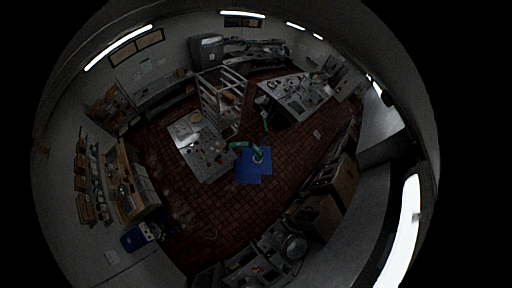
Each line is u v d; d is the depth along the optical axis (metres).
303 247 1.505
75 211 0.428
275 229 2.228
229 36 2.463
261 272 1.373
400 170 0.329
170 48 1.892
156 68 2.175
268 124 3.344
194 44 1.981
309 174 2.961
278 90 2.675
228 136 3.097
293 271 1.284
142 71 1.930
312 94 2.878
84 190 0.720
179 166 2.738
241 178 2.765
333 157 2.269
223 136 3.088
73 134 0.691
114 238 0.948
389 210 0.282
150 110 2.842
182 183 2.619
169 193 2.510
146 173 2.427
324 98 2.941
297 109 2.745
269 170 1.991
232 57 3.111
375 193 0.482
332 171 1.722
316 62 3.861
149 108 2.866
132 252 1.029
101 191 1.090
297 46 3.905
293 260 1.557
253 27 2.400
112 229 1.030
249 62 3.309
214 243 2.250
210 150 1.972
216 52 2.317
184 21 1.302
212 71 2.892
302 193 2.577
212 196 2.594
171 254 2.019
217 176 2.507
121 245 0.991
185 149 1.941
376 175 0.576
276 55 3.974
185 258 2.036
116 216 1.316
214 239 2.282
